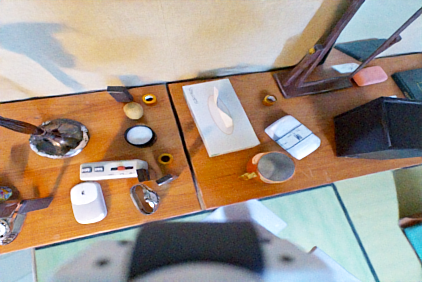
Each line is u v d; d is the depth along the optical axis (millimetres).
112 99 483
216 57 453
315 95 541
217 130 432
